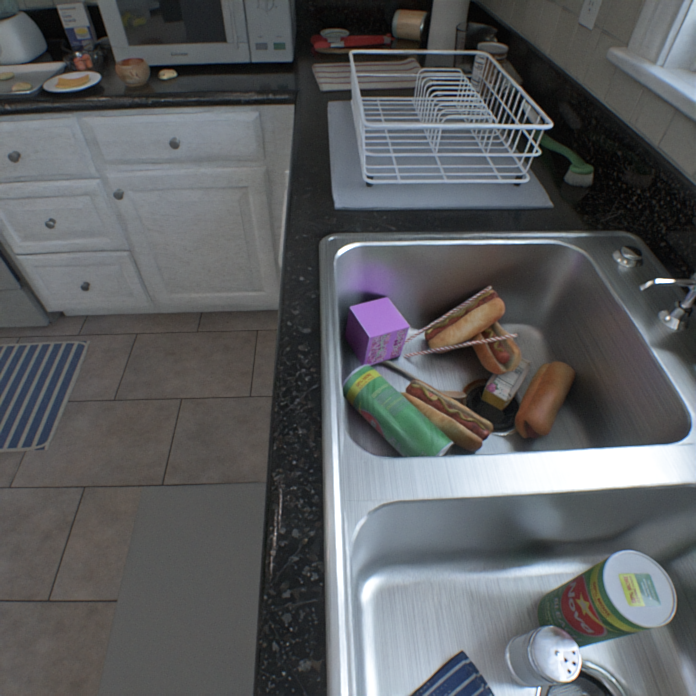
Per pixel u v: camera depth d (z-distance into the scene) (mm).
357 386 665
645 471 437
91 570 1198
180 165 1305
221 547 1239
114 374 1654
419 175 828
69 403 1565
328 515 407
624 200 778
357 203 760
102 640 1087
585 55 892
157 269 1576
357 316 732
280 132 1248
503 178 826
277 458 451
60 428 1497
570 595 446
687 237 639
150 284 1638
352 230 715
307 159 878
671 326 566
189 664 1051
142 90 1144
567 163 883
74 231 1437
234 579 1184
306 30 1539
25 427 1490
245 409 1558
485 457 448
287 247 689
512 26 1234
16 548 1230
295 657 336
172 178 1314
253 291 1687
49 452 1436
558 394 668
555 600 479
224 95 1133
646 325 575
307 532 401
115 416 1532
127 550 1236
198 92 1132
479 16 1440
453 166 807
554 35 1008
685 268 646
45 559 1213
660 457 448
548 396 665
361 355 753
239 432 1497
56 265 1538
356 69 1238
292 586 370
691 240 632
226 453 1444
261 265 1590
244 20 1168
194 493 1343
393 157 832
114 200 1380
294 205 764
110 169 1301
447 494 422
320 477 436
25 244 1465
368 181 768
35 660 1051
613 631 397
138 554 1222
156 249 1516
